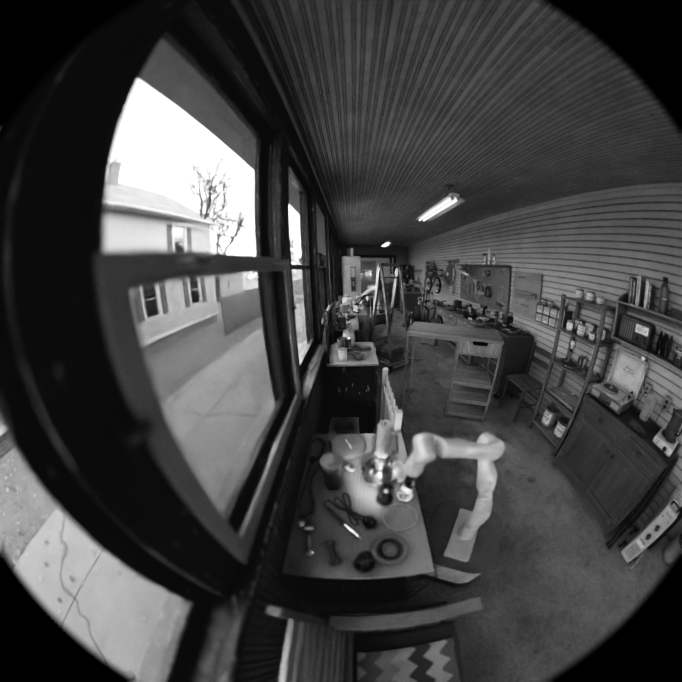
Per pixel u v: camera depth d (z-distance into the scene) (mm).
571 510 842
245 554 405
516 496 1210
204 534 313
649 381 615
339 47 365
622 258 832
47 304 99
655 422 446
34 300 80
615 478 604
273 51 350
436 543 847
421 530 690
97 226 152
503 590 547
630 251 720
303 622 263
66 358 129
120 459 187
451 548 788
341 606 683
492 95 494
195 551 265
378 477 982
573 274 1512
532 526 901
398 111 831
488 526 858
